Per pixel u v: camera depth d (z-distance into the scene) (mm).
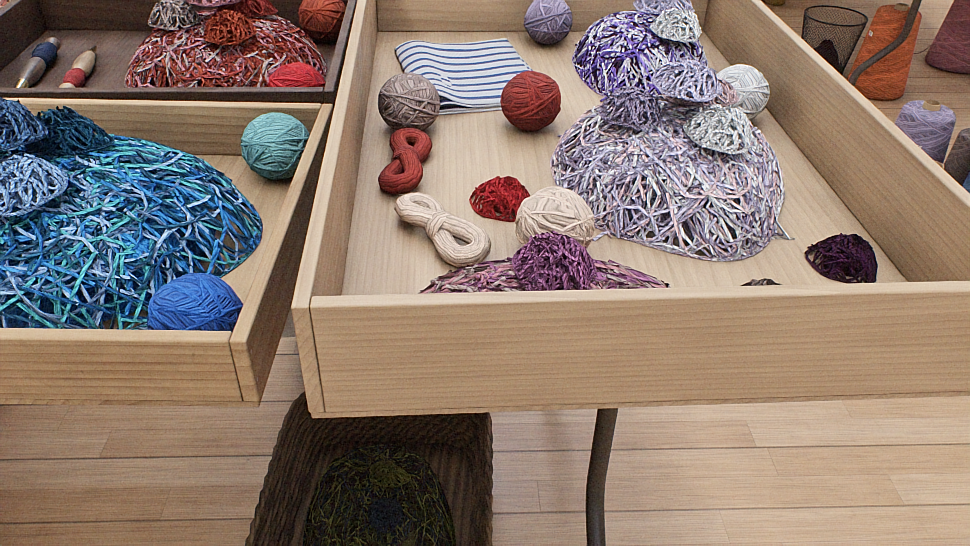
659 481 1311
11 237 454
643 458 1350
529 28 848
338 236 494
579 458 1347
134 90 642
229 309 429
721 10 856
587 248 523
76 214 474
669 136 569
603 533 1003
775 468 1339
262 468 1315
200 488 1279
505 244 554
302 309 377
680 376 422
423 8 878
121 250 473
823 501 1286
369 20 777
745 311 396
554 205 505
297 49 755
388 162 646
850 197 598
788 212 597
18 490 1268
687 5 795
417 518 1091
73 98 641
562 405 431
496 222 576
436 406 423
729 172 552
